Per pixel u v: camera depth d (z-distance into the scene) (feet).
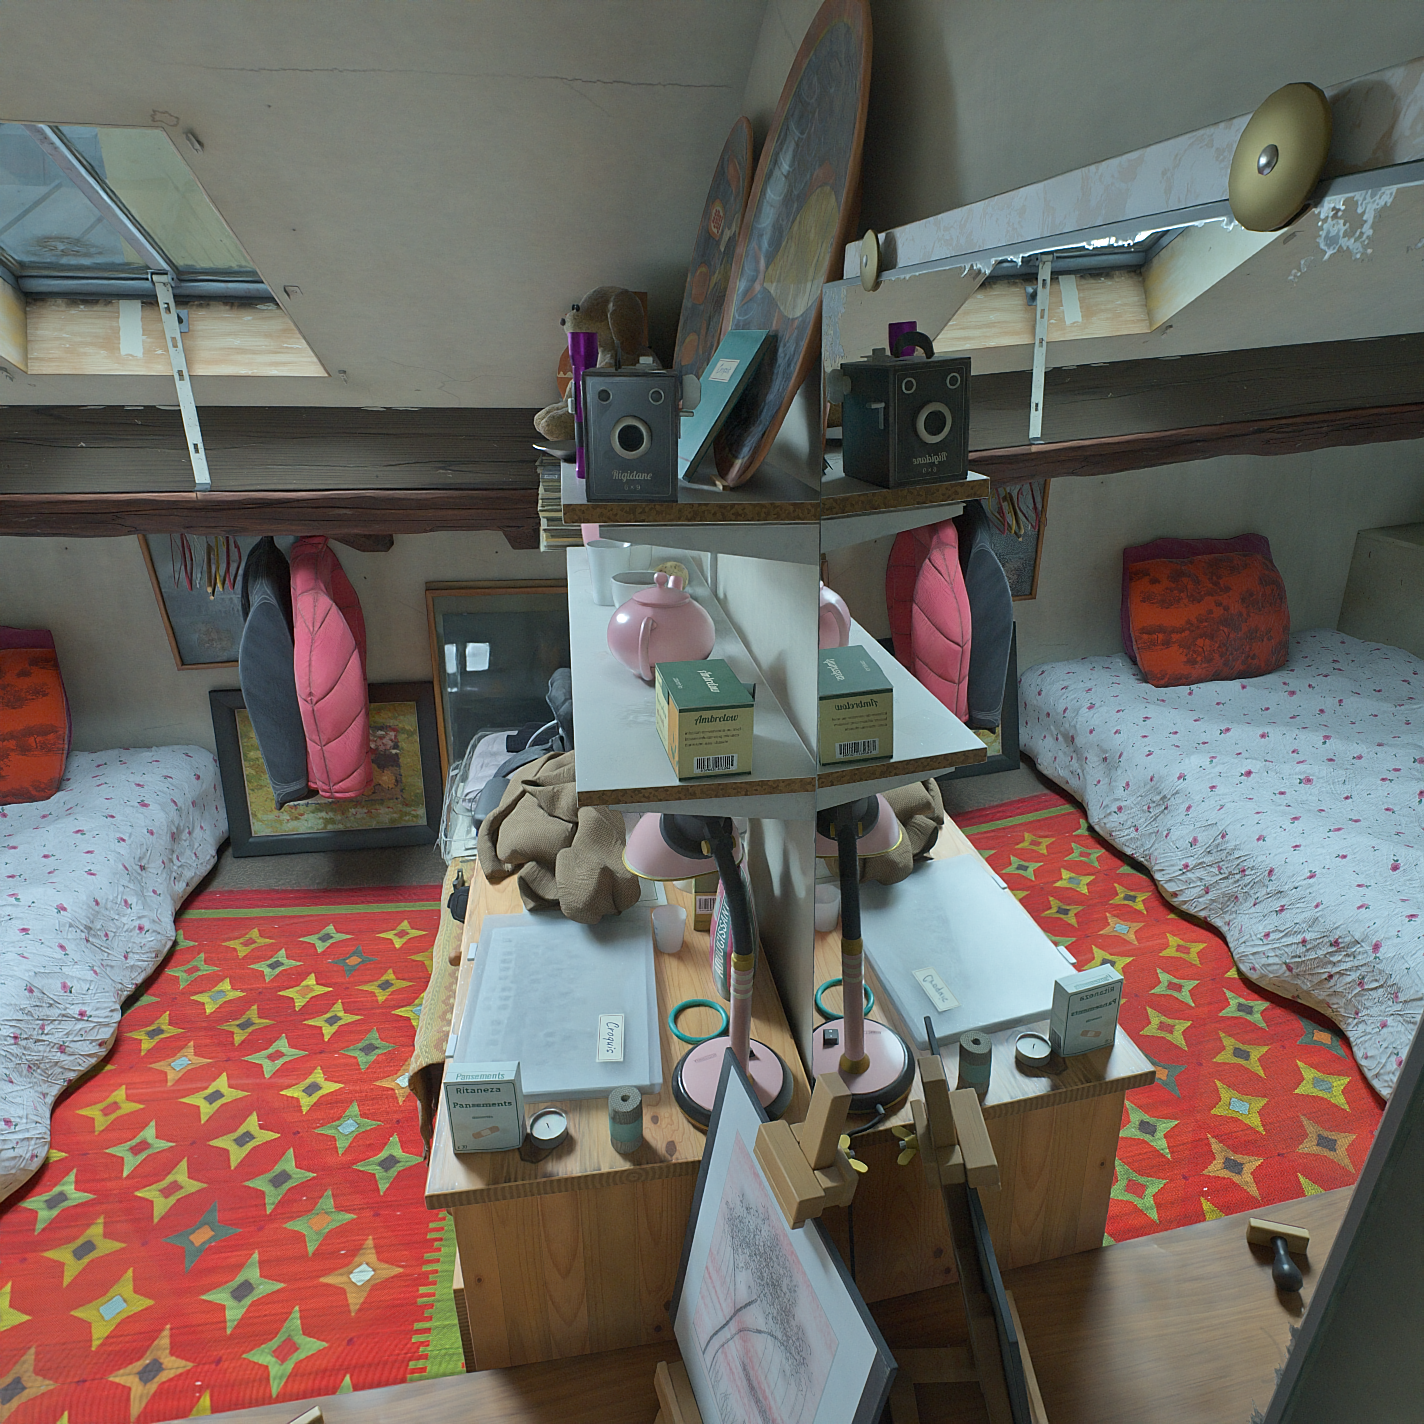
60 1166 6.476
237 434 6.691
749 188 3.099
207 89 3.454
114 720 9.947
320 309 5.243
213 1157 6.586
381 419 6.832
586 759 2.880
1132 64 1.223
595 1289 3.172
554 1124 2.980
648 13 3.211
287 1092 7.173
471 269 4.895
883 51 2.122
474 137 3.824
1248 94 1.022
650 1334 3.330
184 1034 7.738
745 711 2.709
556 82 3.528
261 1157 6.598
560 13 3.189
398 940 9.023
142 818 8.616
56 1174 6.413
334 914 9.398
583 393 2.297
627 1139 2.888
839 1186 2.053
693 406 2.590
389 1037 7.768
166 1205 6.209
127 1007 8.030
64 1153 6.581
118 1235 5.989
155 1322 5.465
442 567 9.907
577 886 3.890
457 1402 2.970
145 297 5.984
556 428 3.540
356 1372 5.231
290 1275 5.767
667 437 2.355
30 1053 6.595
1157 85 1.175
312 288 5.000
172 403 6.501
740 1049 3.005
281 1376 5.198
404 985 8.395
